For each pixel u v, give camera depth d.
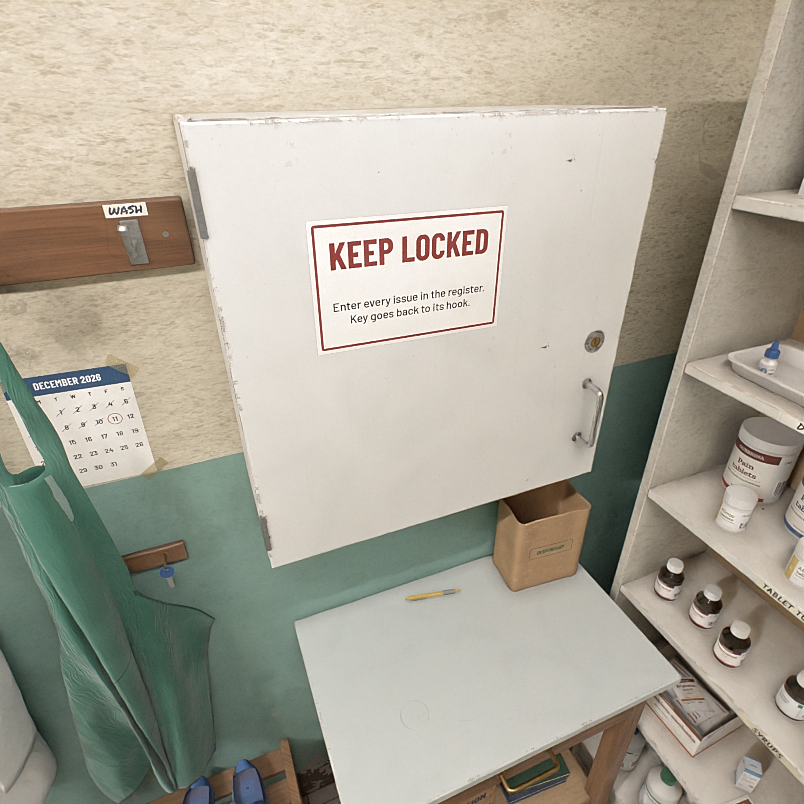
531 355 0.732
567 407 0.812
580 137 0.603
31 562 0.772
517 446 0.810
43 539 0.732
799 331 0.994
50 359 0.735
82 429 0.796
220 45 0.641
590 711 0.993
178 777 1.075
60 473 0.731
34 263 0.658
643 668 1.065
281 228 0.524
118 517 0.891
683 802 1.408
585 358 0.776
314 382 0.621
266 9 0.642
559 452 0.856
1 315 0.687
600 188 0.646
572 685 1.037
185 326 0.784
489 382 0.726
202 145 0.465
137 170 0.669
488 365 0.711
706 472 1.118
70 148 0.633
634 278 1.083
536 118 0.572
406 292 0.611
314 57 0.685
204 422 0.869
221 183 0.485
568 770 1.360
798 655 1.063
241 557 1.035
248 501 0.978
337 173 0.520
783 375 0.874
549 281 0.683
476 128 0.552
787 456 0.970
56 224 0.648
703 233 1.098
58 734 1.071
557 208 0.636
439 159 0.552
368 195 0.542
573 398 0.807
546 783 1.348
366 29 0.692
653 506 1.114
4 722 0.853
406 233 0.577
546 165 0.603
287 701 1.310
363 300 0.595
